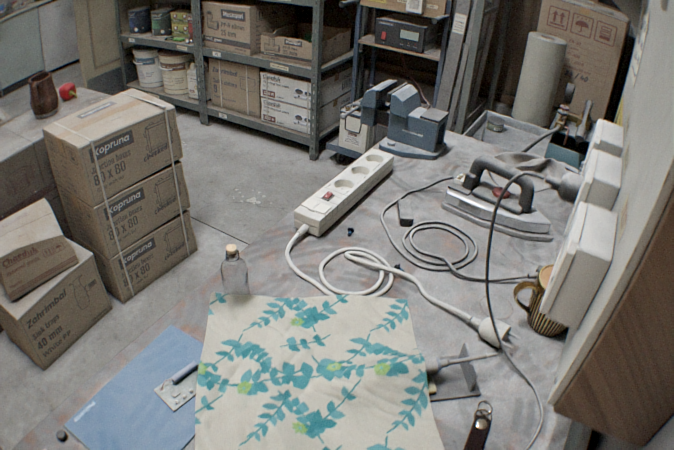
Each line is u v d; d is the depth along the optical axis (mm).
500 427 564
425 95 2851
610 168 472
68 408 543
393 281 774
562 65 1779
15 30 3554
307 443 526
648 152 326
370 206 941
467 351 612
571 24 1795
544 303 398
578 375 346
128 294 1849
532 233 879
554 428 560
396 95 1062
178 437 530
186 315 692
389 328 691
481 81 2687
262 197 2498
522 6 2313
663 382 301
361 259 795
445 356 650
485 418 562
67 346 1625
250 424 548
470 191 919
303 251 823
